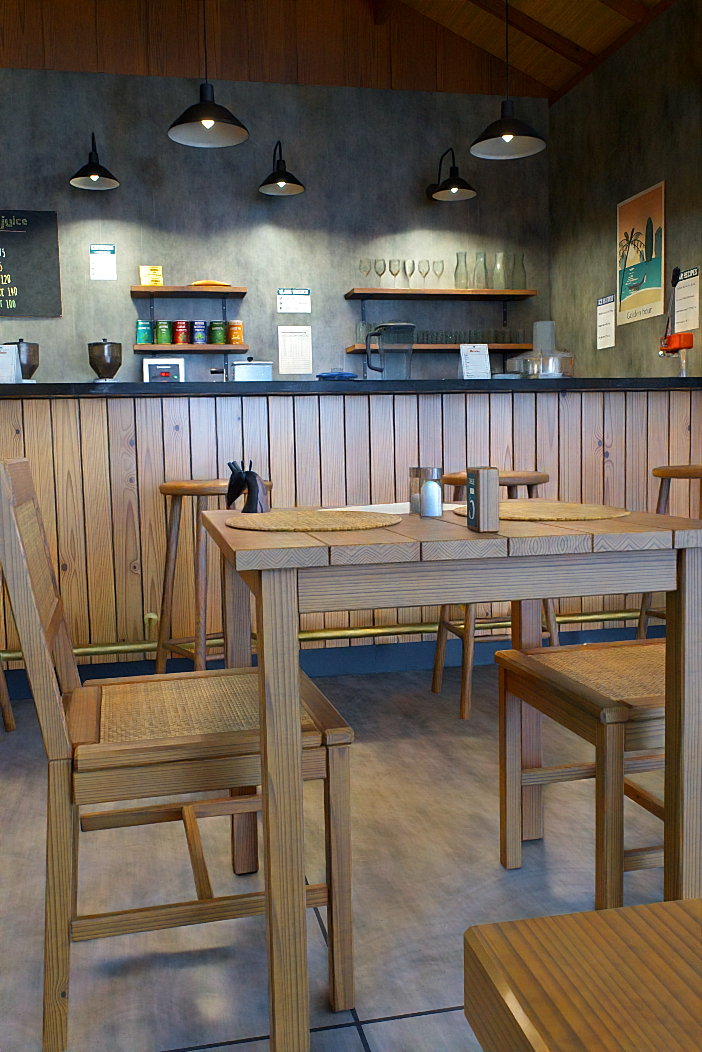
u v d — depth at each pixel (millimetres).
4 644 3315
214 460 3415
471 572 1334
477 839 2089
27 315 5614
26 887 1910
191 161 5751
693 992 230
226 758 1395
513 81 6128
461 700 2978
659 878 1886
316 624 3544
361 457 3527
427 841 2085
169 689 1694
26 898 1863
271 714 1278
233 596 1886
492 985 241
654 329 5029
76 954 1653
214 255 5826
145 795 1370
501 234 6196
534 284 6272
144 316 5769
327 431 3492
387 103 5970
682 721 1413
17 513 1395
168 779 1376
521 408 3642
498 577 1343
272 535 1393
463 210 6130
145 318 5771
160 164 5715
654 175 4967
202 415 3392
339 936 1458
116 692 1682
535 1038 216
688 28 4611
